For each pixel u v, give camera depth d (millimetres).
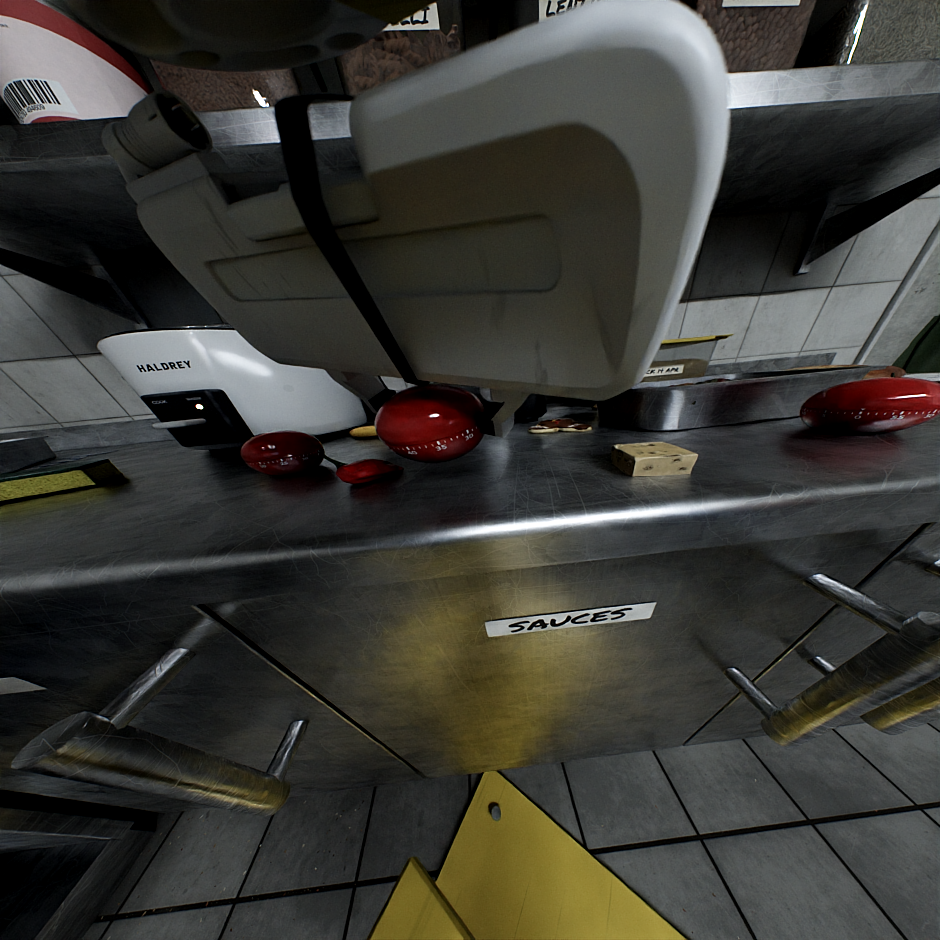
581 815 458
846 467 153
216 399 327
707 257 609
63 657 166
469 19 417
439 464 240
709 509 132
